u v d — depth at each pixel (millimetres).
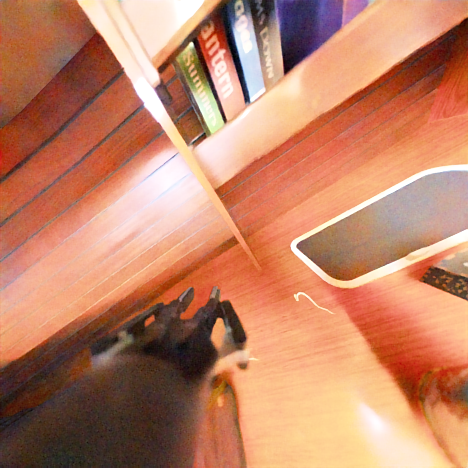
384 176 315
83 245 337
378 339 144
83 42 196
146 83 96
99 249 352
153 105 104
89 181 282
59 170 262
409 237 195
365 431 112
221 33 109
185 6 83
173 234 388
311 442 122
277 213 428
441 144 293
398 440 103
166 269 442
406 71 302
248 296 274
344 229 264
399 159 330
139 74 93
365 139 364
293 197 416
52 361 493
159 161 290
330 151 360
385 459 101
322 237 279
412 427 104
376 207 261
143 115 248
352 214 280
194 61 121
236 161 141
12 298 353
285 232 361
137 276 423
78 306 415
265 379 169
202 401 54
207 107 143
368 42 101
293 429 132
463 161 238
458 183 213
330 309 186
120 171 285
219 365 75
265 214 420
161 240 389
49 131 234
